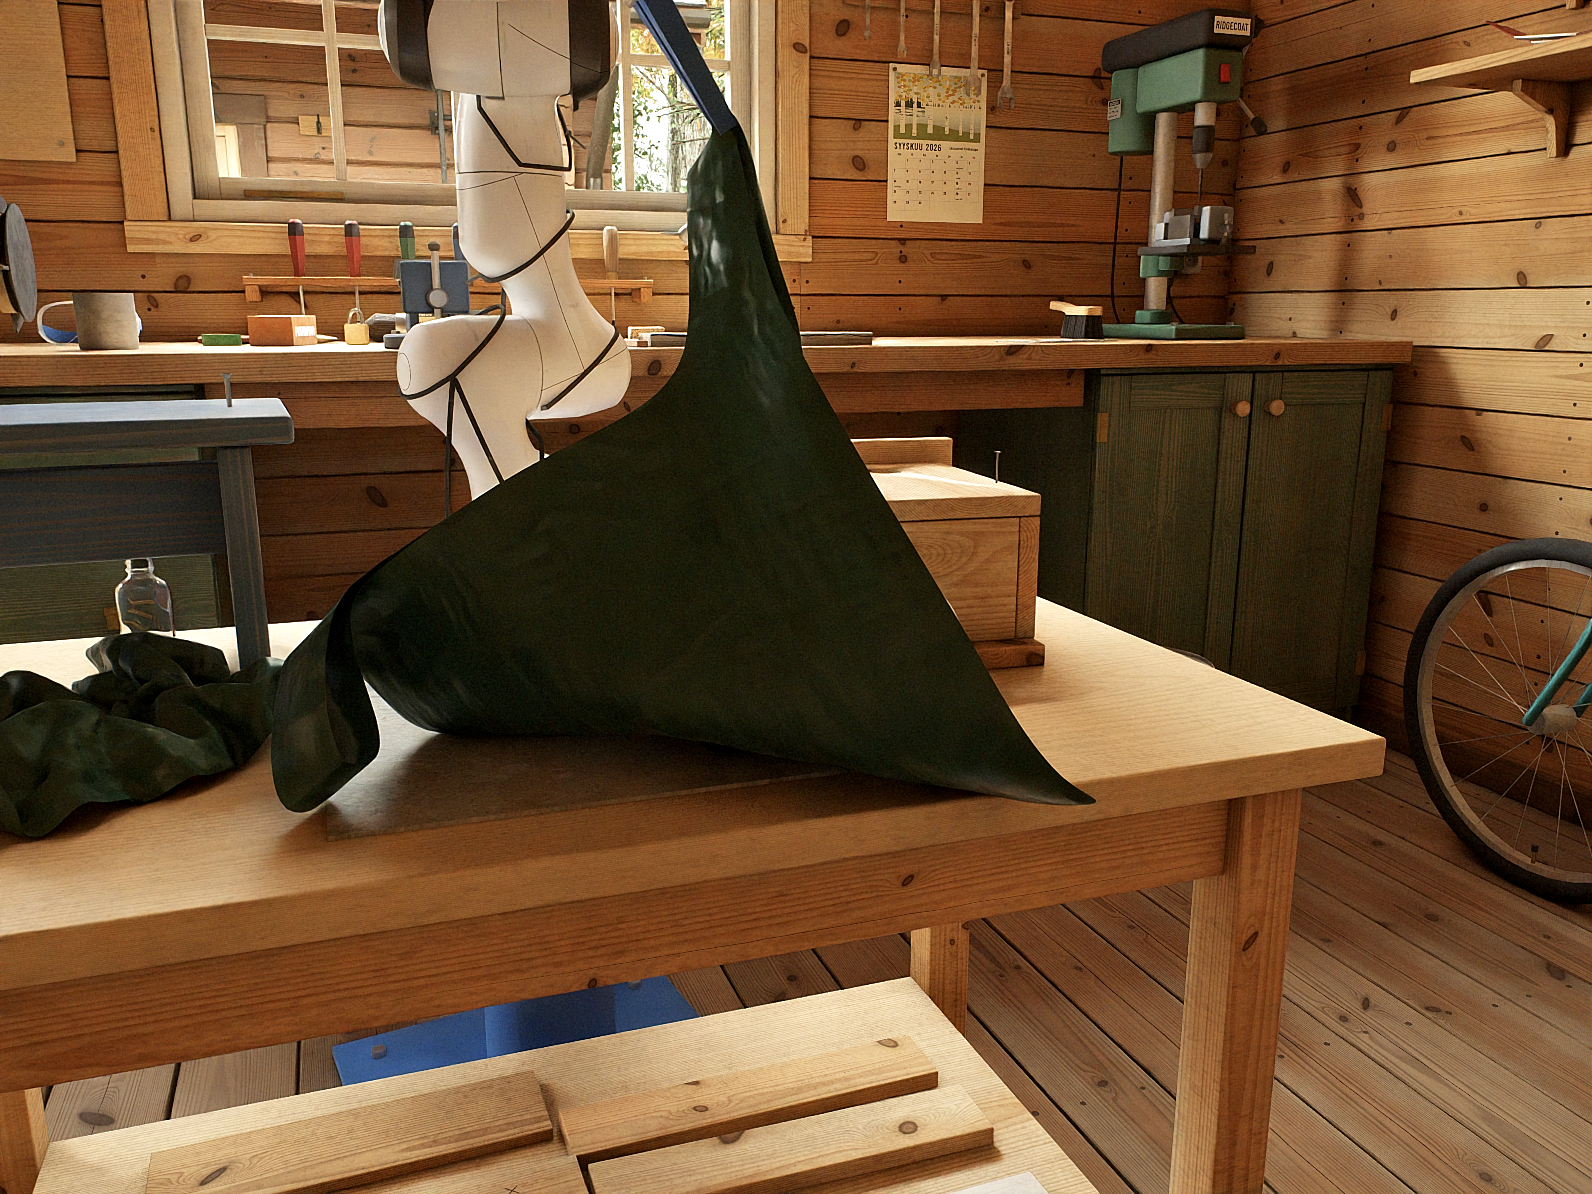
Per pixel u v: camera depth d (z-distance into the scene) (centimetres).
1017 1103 121.3
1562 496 234.9
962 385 233.0
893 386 228.3
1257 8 299.9
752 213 79.4
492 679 78.7
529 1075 123.7
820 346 216.0
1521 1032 168.9
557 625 76.5
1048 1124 149.8
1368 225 273.2
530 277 128.9
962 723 69.1
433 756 80.9
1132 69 272.1
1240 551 260.9
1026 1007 174.8
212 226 236.2
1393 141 265.1
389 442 256.9
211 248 236.9
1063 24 287.1
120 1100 154.1
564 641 76.2
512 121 123.4
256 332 212.1
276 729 73.7
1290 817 88.7
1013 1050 164.6
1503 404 245.1
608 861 67.9
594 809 73.2
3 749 71.4
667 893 75.0
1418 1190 138.6
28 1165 111.0
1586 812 233.8
